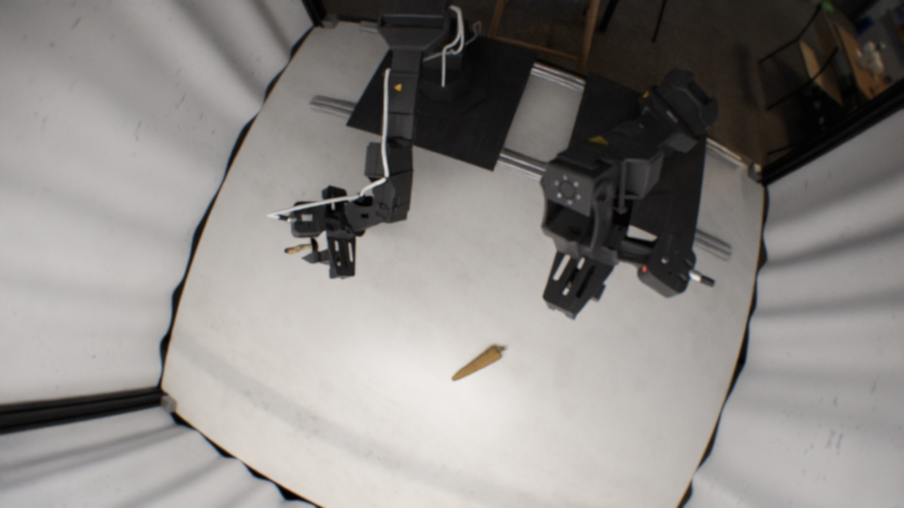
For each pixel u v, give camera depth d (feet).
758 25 6.063
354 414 2.598
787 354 2.003
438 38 1.538
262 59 2.823
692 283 2.693
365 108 2.883
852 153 1.555
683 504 4.407
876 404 0.917
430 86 2.659
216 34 2.116
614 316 2.673
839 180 1.724
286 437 2.566
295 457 2.535
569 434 2.531
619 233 1.100
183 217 2.655
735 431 2.208
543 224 1.122
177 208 2.533
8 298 0.916
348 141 2.964
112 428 1.763
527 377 2.619
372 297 2.745
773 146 5.439
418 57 1.572
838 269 1.606
